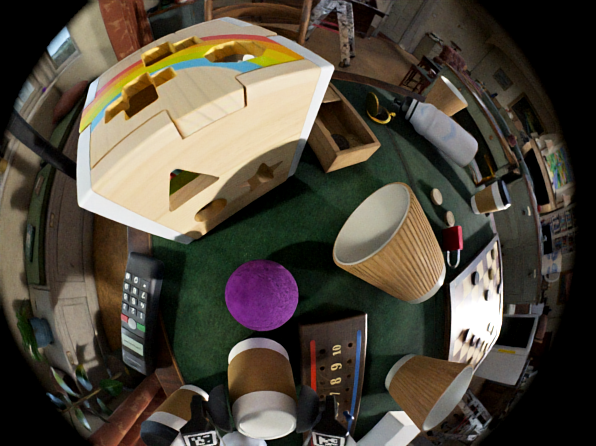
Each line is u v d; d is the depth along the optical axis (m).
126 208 0.071
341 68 1.405
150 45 0.071
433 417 0.074
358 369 0.159
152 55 0.076
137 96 0.109
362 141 0.225
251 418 0.065
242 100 0.068
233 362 0.126
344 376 0.156
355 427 0.145
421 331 0.195
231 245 0.193
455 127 0.202
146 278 0.148
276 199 0.211
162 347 0.153
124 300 0.137
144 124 0.053
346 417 0.127
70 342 0.302
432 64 1.034
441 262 0.135
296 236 0.204
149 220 0.095
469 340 0.189
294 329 0.181
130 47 0.414
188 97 0.058
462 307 0.202
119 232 0.806
